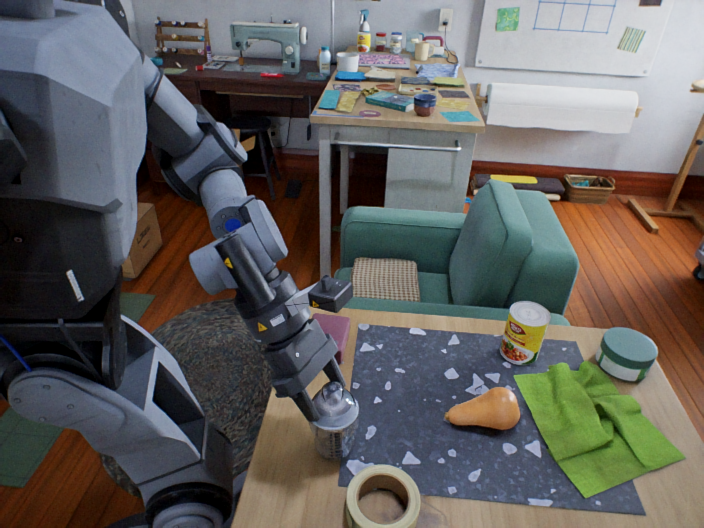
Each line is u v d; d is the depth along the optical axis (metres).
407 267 1.707
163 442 0.719
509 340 0.948
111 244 0.528
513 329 0.930
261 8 2.960
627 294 2.425
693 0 2.736
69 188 0.419
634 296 2.413
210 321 2.151
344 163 2.835
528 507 0.720
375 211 1.775
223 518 0.854
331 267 2.536
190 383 1.853
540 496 0.733
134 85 0.530
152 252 2.540
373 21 2.947
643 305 2.355
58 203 0.439
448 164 1.939
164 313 2.192
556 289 1.304
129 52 0.527
